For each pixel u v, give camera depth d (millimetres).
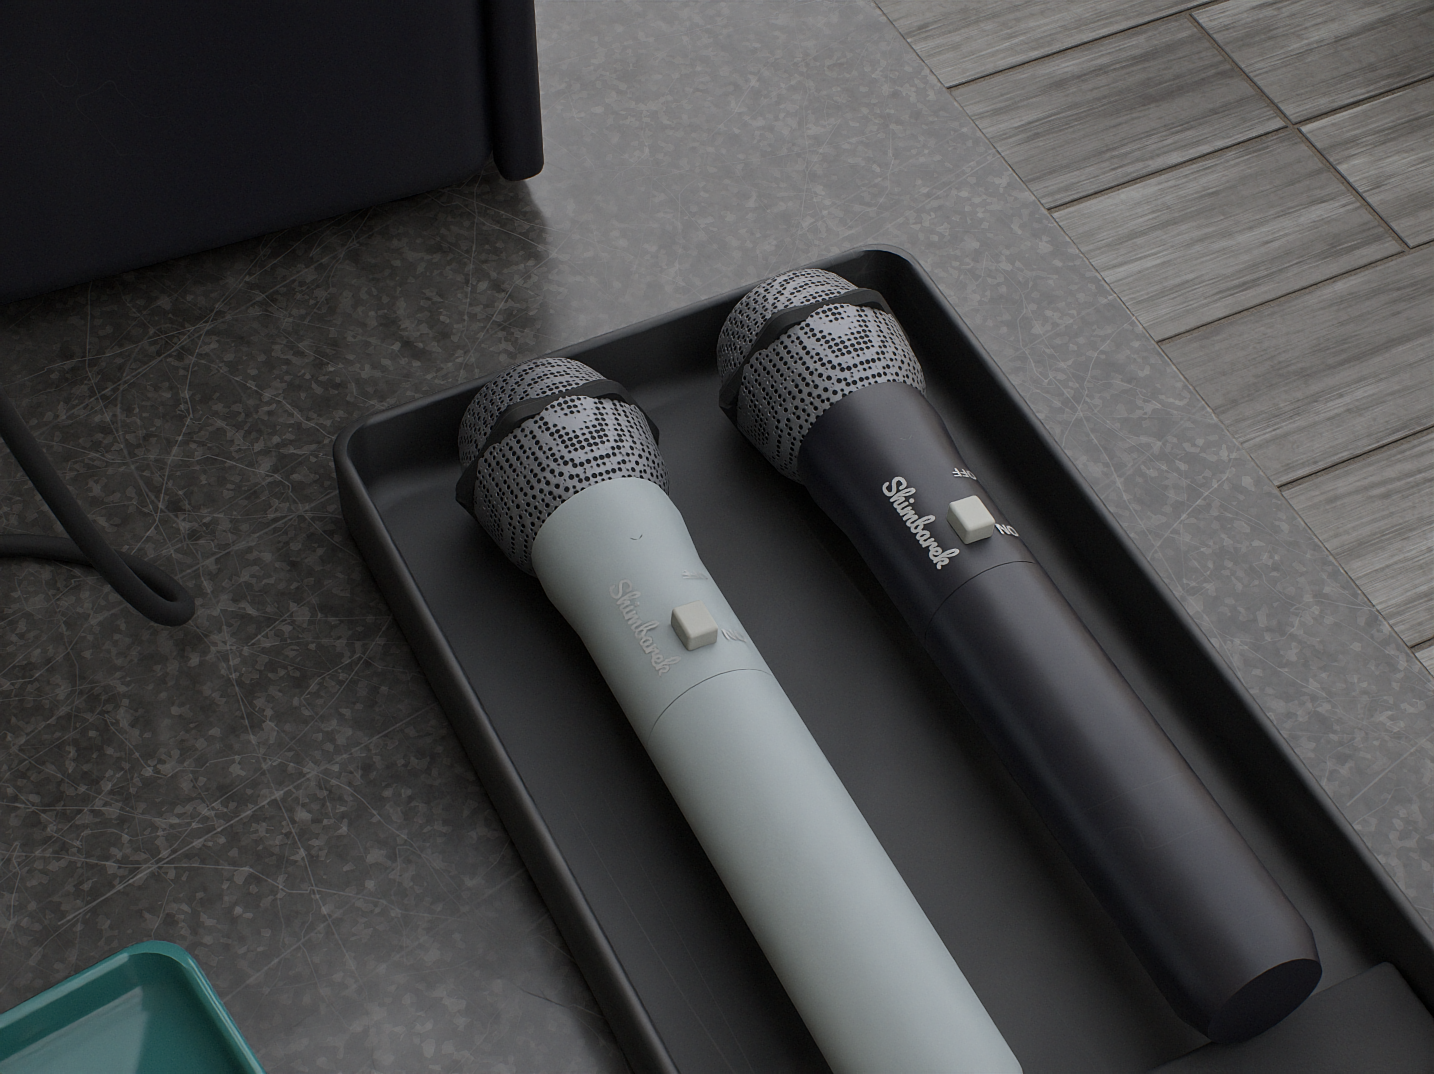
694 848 637
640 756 654
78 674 674
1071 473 680
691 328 721
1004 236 778
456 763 657
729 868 595
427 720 666
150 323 754
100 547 611
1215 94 2035
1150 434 729
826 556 695
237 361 745
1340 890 620
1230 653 680
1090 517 676
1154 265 1915
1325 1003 598
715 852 600
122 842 642
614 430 660
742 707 609
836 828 588
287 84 718
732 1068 599
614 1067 604
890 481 657
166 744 661
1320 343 1865
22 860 639
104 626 684
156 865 638
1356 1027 594
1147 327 1875
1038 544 698
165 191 729
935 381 733
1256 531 706
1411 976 602
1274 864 634
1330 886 624
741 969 616
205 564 698
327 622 685
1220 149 1996
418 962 621
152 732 663
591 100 816
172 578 682
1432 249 1926
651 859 635
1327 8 2101
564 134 806
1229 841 587
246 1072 583
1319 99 2032
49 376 741
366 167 750
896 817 643
